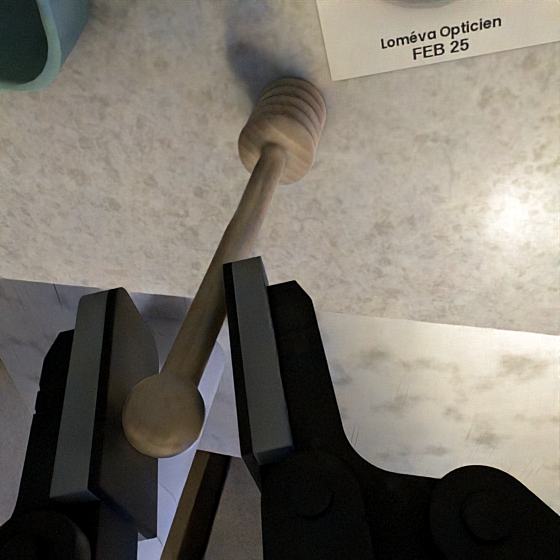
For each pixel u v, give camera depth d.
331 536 0.059
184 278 0.213
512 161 0.153
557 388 0.445
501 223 0.168
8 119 0.177
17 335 0.544
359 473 0.068
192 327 0.089
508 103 0.143
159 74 0.156
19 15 0.146
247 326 0.081
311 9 0.136
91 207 0.196
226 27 0.143
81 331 0.086
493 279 0.184
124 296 0.094
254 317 0.082
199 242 0.198
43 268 0.225
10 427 0.726
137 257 0.209
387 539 0.062
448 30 0.132
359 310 0.206
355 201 0.173
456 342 0.431
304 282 0.202
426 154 0.157
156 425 0.074
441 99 0.145
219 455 1.840
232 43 0.146
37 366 0.578
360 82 0.146
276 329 0.085
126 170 0.182
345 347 0.461
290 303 0.088
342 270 0.194
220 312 0.094
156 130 0.169
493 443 0.515
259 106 0.142
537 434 0.492
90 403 0.077
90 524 0.069
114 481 0.073
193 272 0.209
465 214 0.168
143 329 0.101
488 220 0.168
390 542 0.062
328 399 0.075
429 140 0.154
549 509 0.057
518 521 0.057
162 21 0.145
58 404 0.083
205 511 1.731
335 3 0.133
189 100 0.160
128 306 0.095
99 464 0.070
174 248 0.202
